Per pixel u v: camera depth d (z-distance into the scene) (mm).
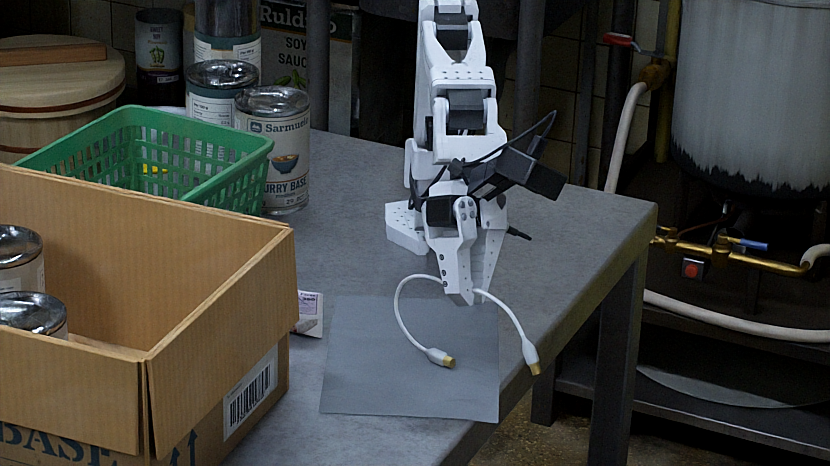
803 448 2836
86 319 1615
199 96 1896
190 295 1562
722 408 2917
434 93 1568
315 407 1541
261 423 1516
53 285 1614
